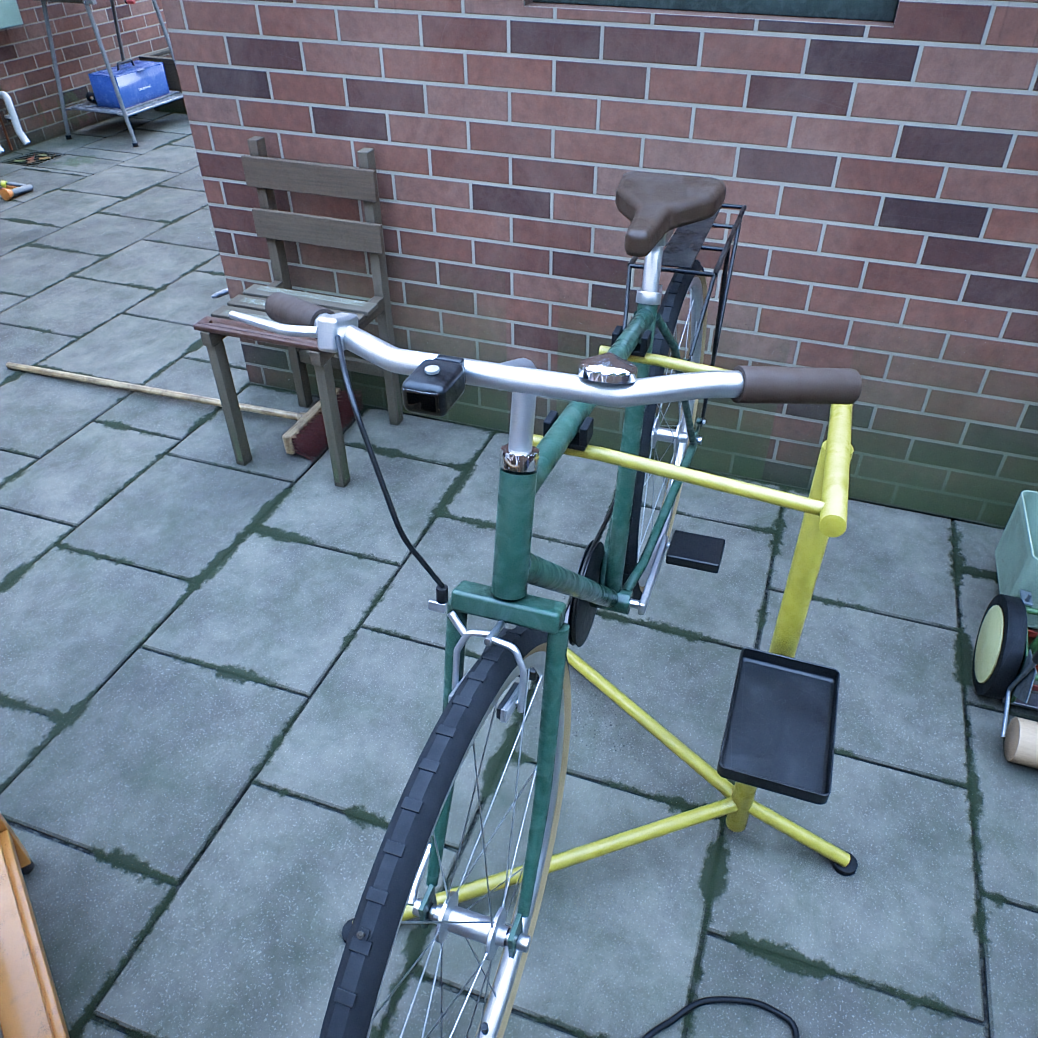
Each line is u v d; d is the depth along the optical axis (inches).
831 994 53.78
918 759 67.55
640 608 56.90
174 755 67.58
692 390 26.38
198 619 79.40
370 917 25.77
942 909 58.08
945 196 73.71
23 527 89.90
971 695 72.67
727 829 62.70
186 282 139.71
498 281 92.77
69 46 205.44
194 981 54.24
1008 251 74.64
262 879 59.56
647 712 71.13
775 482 96.35
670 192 48.43
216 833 62.80
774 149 75.94
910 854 61.22
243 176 95.44
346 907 58.03
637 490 57.20
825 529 35.02
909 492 91.59
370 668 74.76
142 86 203.80
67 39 204.53
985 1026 52.75
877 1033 52.03
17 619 79.31
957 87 68.79
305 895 58.67
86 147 200.60
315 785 65.48
